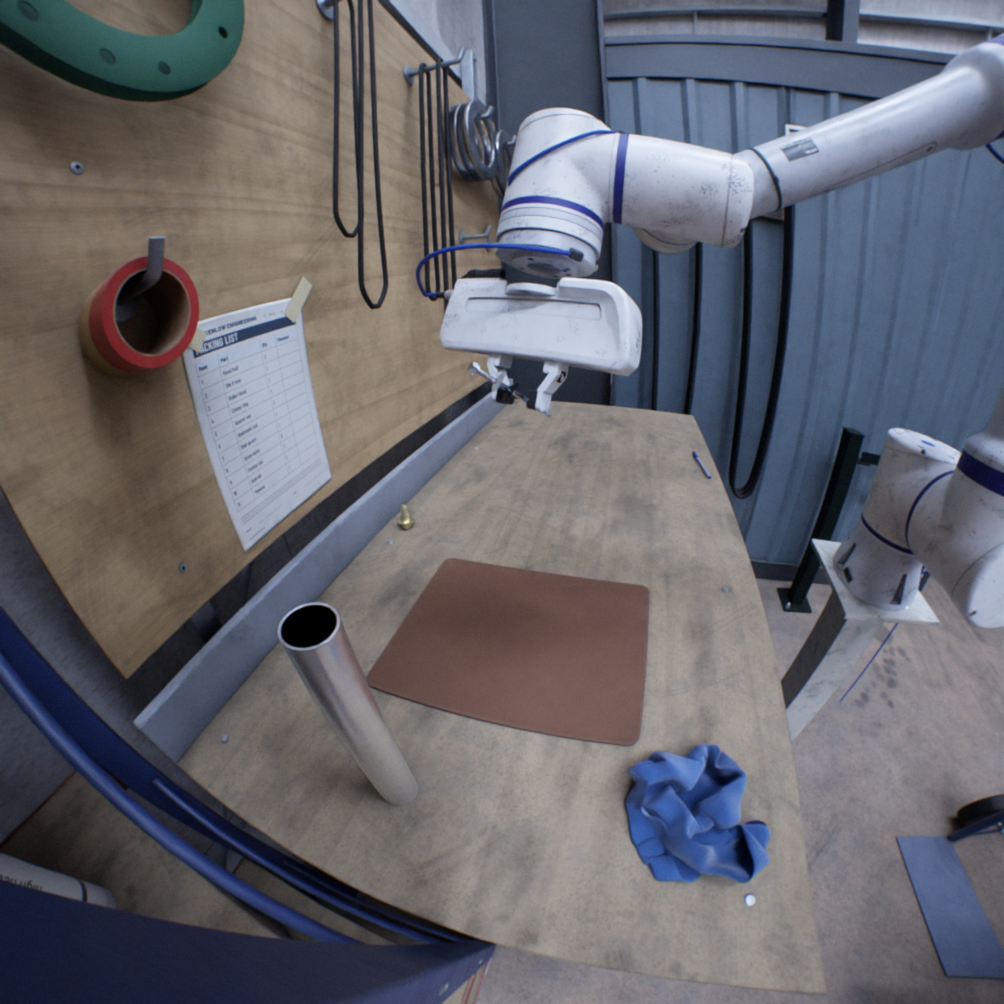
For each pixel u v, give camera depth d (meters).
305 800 0.306
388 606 0.581
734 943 0.164
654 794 0.302
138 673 0.473
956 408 1.059
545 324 0.330
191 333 0.273
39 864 0.145
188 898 0.165
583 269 0.336
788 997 0.388
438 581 0.625
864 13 1.813
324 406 0.592
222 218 0.320
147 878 0.168
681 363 1.533
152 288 0.249
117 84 0.137
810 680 0.643
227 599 0.697
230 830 0.393
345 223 0.529
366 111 0.468
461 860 0.264
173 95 0.186
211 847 0.544
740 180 0.224
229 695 0.407
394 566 0.667
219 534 0.422
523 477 0.940
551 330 0.328
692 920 0.189
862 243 0.964
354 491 1.122
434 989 0.131
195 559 0.386
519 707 0.421
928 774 0.717
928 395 1.106
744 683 0.409
